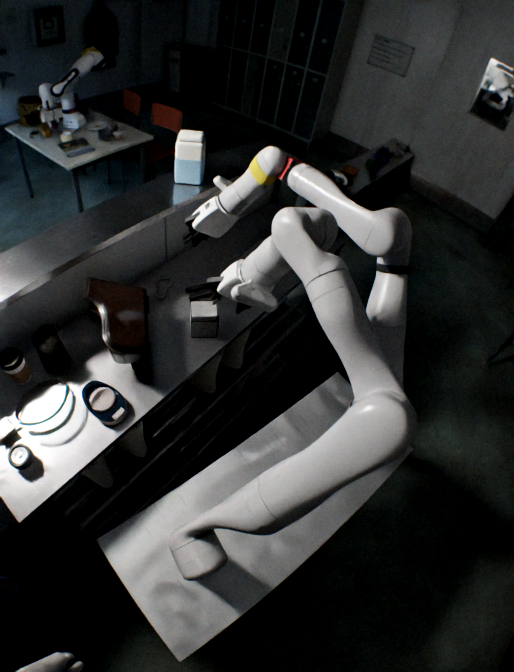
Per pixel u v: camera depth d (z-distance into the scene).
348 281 0.486
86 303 1.027
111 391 0.848
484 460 1.997
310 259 0.494
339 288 0.478
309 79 3.678
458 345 2.587
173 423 1.791
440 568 1.570
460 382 2.363
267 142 1.412
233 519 0.515
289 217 0.500
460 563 1.589
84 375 0.897
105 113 4.518
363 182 3.064
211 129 4.430
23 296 0.778
